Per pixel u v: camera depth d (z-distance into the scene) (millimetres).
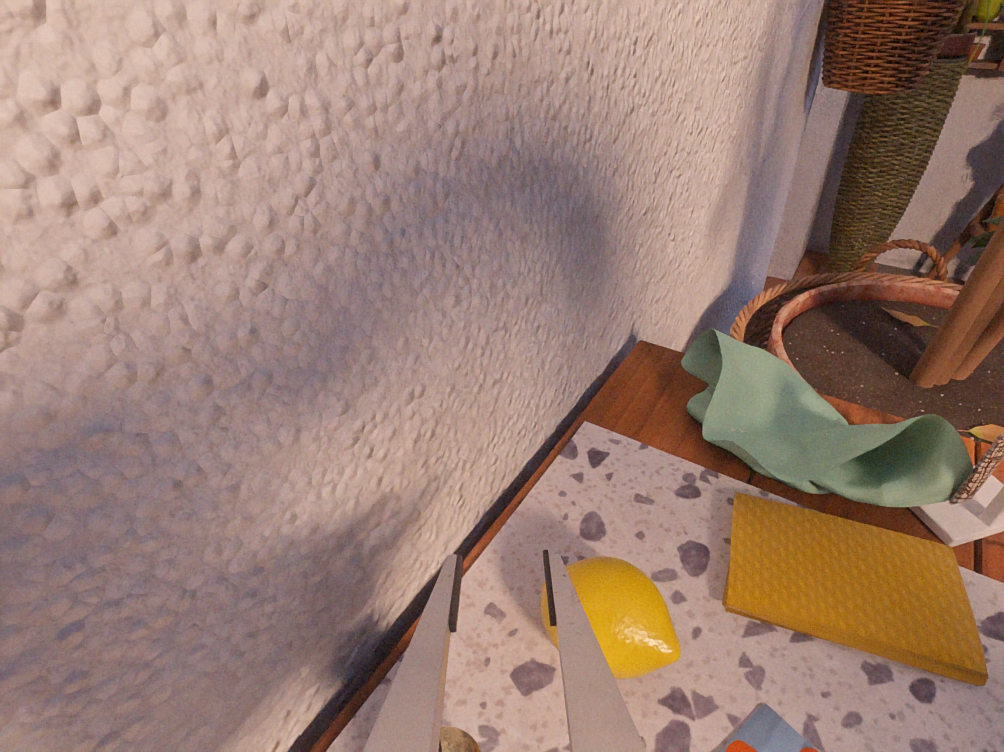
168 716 195
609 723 126
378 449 252
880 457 353
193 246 151
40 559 142
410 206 219
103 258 134
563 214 330
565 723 255
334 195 185
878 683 260
